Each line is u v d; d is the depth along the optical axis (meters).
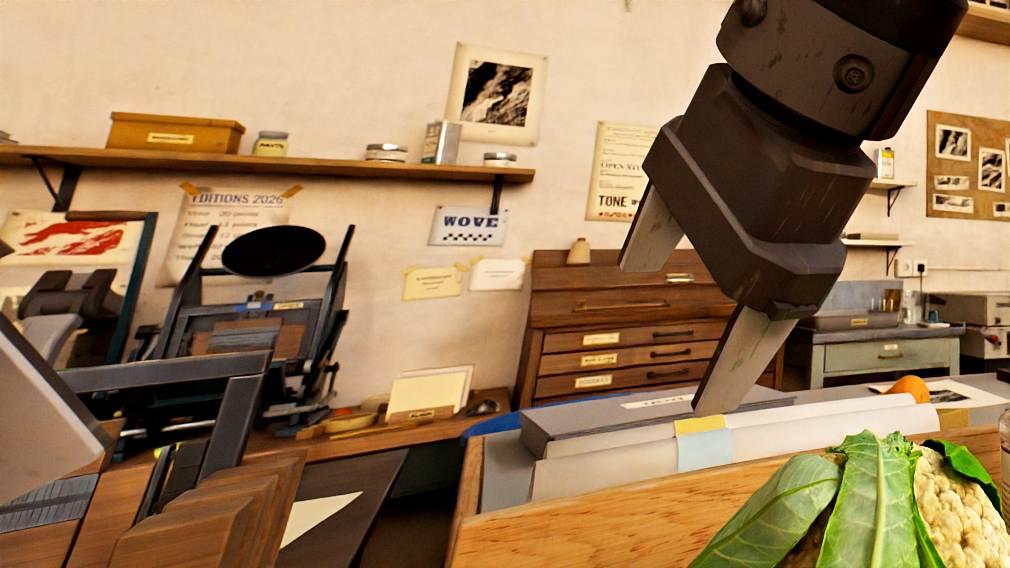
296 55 2.653
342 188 2.644
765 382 2.646
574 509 0.561
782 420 0.824
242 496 0.575
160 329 2.225
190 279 2.171
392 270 2.668
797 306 0.293
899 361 2.906
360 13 2.751
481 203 2.815
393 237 2.683
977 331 3.072
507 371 2.775
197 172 2.504
